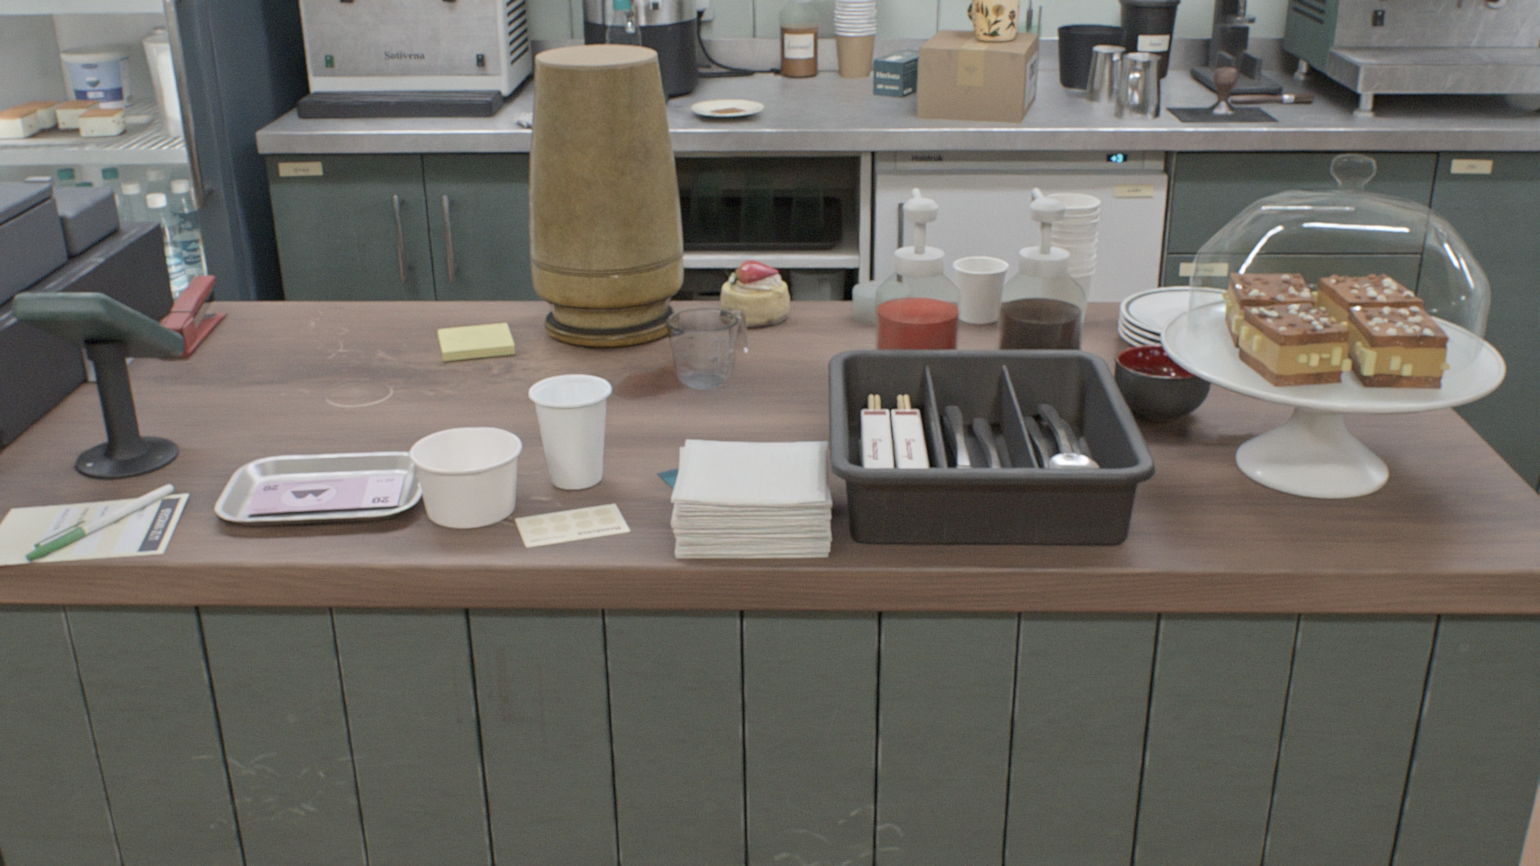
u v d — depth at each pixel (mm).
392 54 2961
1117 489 1179
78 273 1551
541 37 3322
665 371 1573
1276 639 1210
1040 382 1416
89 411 1490
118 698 1267
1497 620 1197
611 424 1446
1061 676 1232
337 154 2825
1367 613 1200
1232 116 2817
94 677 1260
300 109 2890
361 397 1517
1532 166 2763
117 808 1313
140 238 1684
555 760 1280
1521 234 2814
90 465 1357
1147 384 1399
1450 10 2889
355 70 2976
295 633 1239
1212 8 3253
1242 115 2826
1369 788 1266
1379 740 1247
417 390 1533
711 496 1188
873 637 1223
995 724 1250
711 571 1183
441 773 1287
